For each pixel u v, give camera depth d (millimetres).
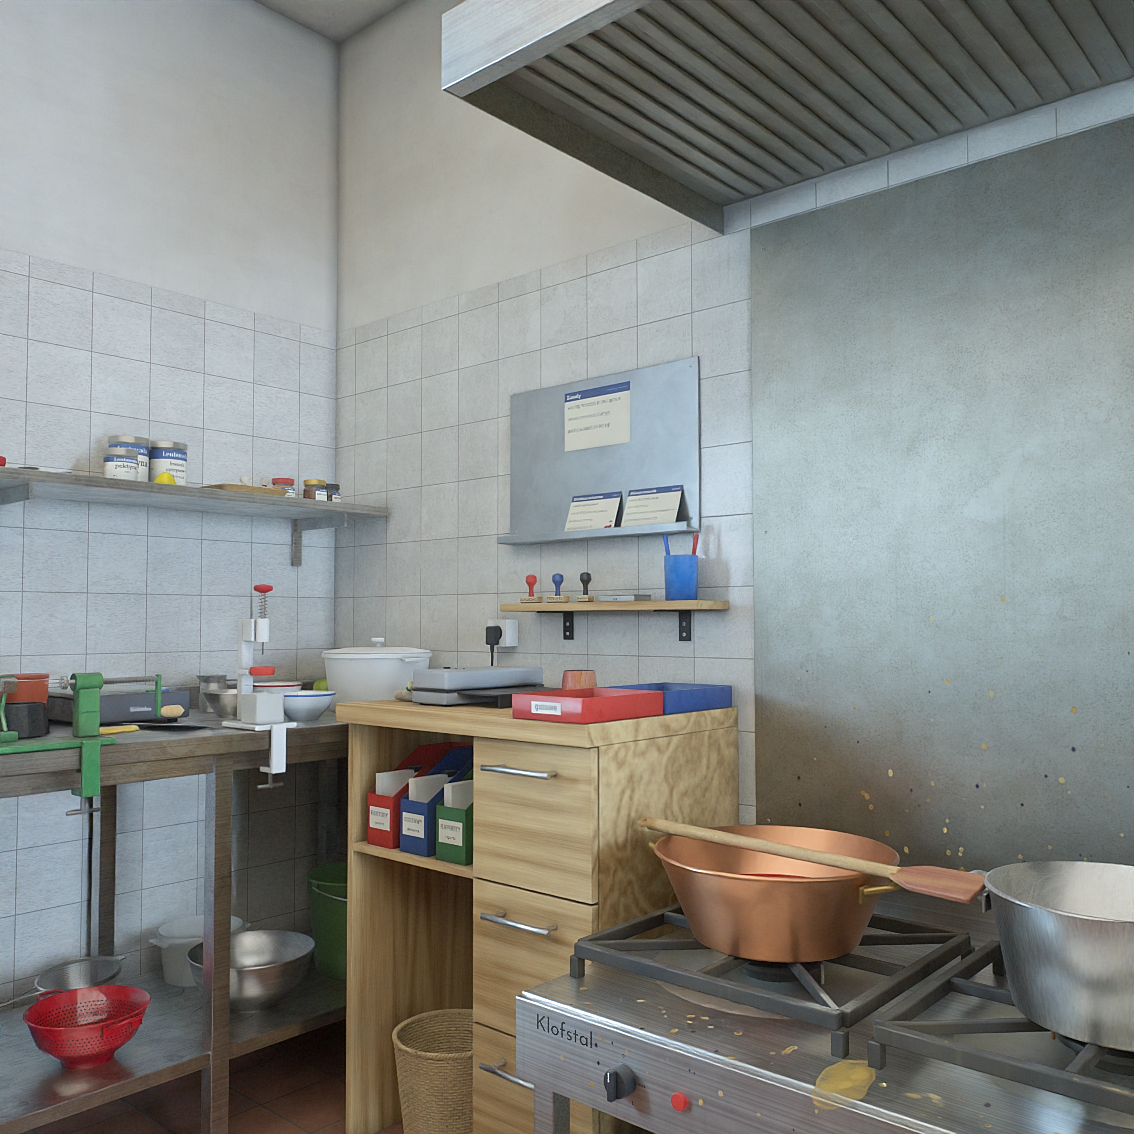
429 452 2785
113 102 2596
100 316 2552
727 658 2135
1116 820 1639
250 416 2860
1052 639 1711
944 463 1841
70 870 2458
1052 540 1716
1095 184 1689
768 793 2057
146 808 2603
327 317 3068
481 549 2638
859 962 1534
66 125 2506
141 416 2623
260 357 2889
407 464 2845
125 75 2621
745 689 2104
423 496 2796
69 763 1838
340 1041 2743
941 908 1792
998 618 1770
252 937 2482
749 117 1782
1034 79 1665
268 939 2486
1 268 2381
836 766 1962
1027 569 1741
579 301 2440
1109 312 1669
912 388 1885
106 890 2451
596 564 2380
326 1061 2618
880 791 1902
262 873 2846
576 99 1712
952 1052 1215
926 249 1876
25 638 2397
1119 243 1662
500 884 1900
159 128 2686
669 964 1663
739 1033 1389
